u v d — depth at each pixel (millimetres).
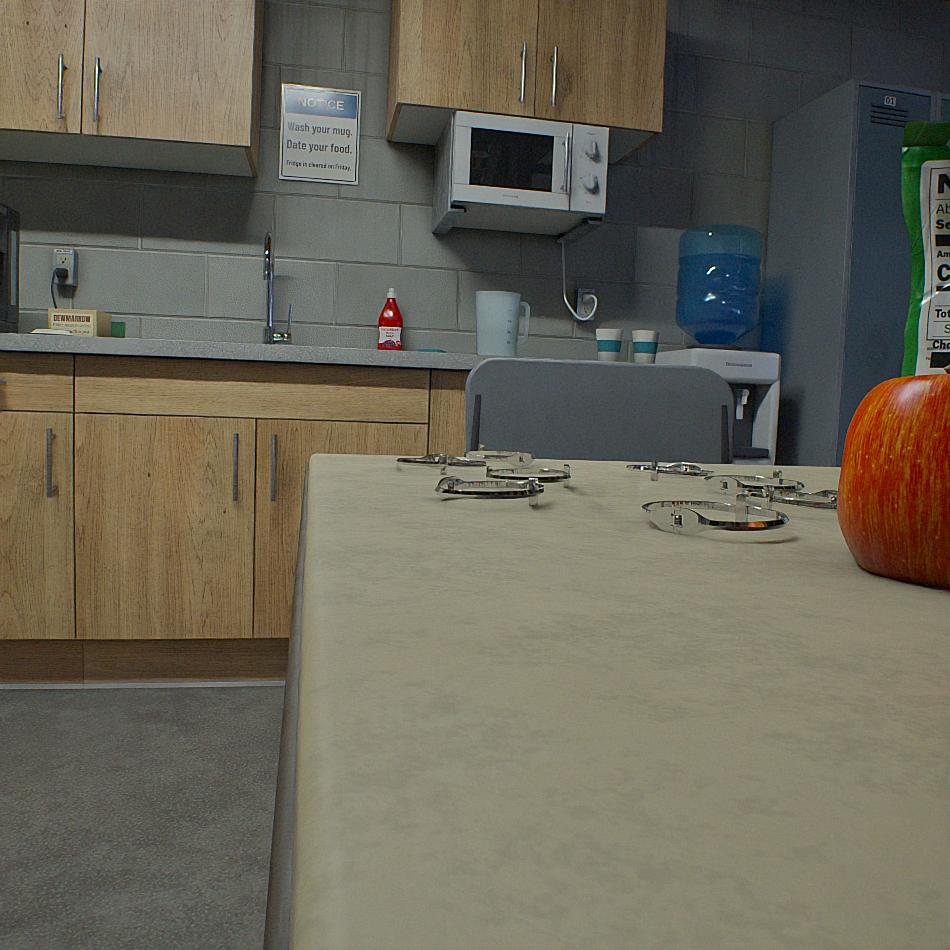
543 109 2349
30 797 1524
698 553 288
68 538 2002
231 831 1451
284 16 2526
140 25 2147
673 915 81
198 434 2039
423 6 2256
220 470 2058
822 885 87
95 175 2465
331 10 2552
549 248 2761
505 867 89
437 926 78
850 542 267
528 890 84
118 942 1131
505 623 188
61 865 1310
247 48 2206
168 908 1217
